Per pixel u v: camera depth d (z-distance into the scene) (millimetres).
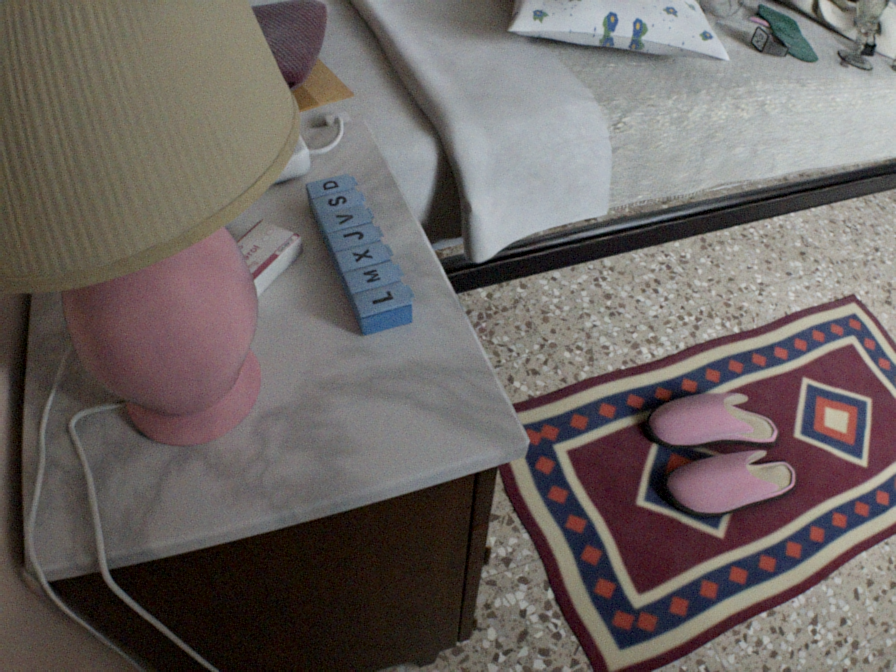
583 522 1144
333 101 1018
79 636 500
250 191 317
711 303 1497
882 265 1599
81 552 420
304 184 686
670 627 1013
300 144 685
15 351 554
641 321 1459
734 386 1336
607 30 1035
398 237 633
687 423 1215
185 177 288
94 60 242
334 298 581
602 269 1564
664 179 1111
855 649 955
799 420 1277
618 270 1562
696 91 1054
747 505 1144
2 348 523
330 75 1070
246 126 310
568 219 1044
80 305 384
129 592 491
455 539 603
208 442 485
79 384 516
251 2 1301
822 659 953
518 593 1065
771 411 1293
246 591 549
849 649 957
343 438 490
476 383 524
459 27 1155
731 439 1235
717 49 1018
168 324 387
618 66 1099
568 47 1136
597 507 1163
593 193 1030
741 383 1341
